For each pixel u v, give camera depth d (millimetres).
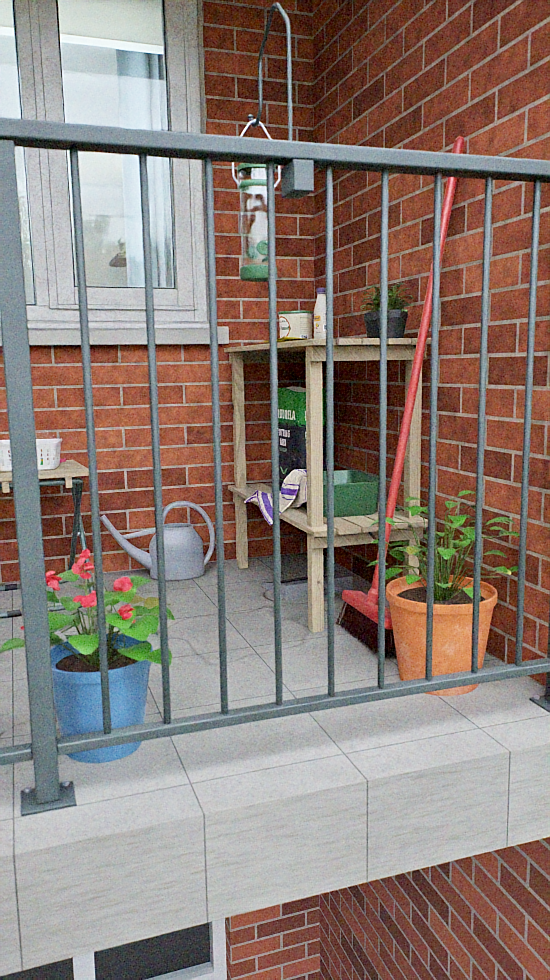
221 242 2726
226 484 2871
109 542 2763
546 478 1682
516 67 1685
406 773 1390
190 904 1290
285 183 1298
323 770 1400
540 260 1652
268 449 2903
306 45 2715
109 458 2716
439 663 1681
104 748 1435
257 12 2645
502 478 1834
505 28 1712
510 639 1849
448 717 1600
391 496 1974
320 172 2734
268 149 1246
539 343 1673
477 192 1851
